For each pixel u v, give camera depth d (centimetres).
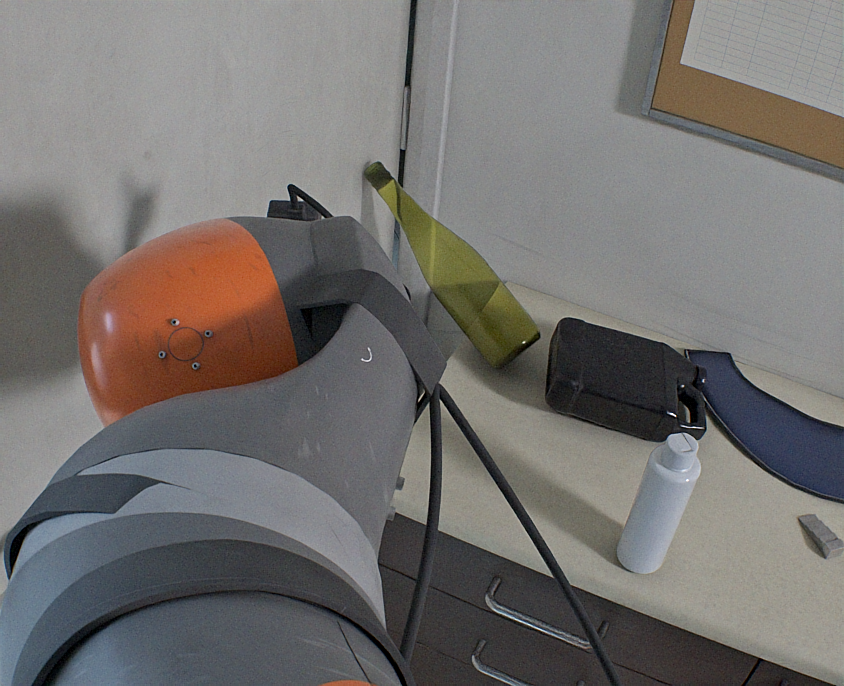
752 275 110.8
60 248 65.8
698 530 95.6
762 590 89.8
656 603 88.7
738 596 89.1
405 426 40.4
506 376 112.6
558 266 123.2
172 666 21.3
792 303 110.3
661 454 83.5
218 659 21.6
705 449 105.2
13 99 56.0
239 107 82.7
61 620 23.9
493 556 98.5
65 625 23.5
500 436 104.6
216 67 76.9
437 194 124.2
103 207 69.1
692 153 105.6
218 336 41.5
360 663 24.1
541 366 114.6
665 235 113.3
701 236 111.1
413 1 313.8
